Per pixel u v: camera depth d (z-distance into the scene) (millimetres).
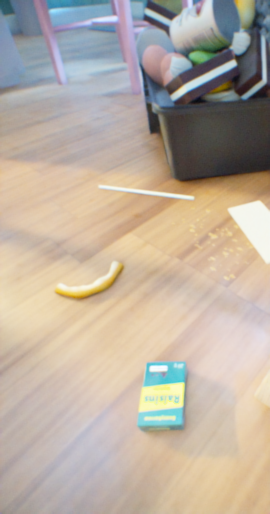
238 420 281
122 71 1223
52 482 245
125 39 882
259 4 711
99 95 990
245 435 272
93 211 517
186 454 261
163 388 282
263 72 485
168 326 353
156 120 545
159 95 572
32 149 697
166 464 255
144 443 267
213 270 417
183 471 252
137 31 904
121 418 281
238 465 255
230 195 551
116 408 288
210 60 461
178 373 293
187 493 241
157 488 243
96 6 2414
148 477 248
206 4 481
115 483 245
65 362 321
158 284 399
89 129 779
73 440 268
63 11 2248
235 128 519
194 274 412
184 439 269
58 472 250
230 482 246
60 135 753
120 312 367
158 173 609
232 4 510
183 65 445
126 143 714
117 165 635
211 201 537
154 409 269
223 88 556
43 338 341
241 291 391
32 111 888
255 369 316
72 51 1564
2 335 344
